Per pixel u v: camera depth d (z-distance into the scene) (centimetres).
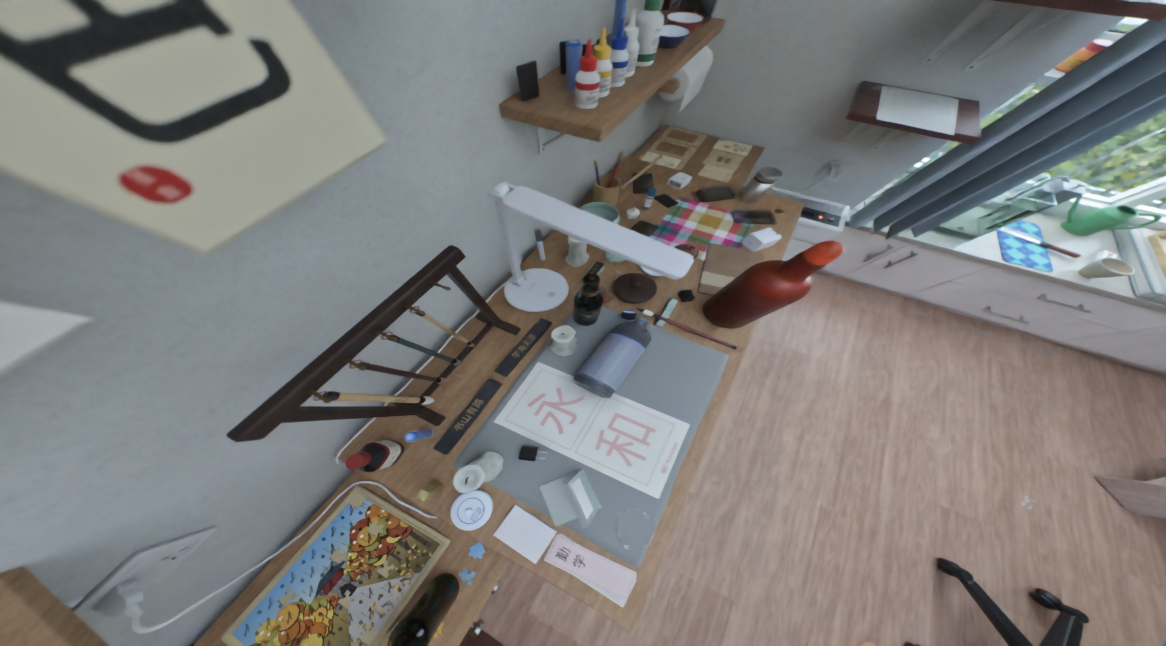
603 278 75.1
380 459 48.9
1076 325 127.7
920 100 80.6
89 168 13.4
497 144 48.0
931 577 100.4
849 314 152.1
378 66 28.3
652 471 53.3
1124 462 118.7
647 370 62.8
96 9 11.8
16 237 17.7
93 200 13.9
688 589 98.2
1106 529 107.5
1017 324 139.3
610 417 57.9
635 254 37.6
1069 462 118.5
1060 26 66.0
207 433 34.1
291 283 32.7
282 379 38.5
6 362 14.6
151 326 25.0
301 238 31.0
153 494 32.8
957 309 145.5
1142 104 62.6
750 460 117.7
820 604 96.7
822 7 77.5
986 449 120.6
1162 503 103.0
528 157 57.2
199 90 15.0
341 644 50.2
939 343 144.3
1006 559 103.0
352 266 38.0
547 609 95.5
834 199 121.8
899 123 74.7
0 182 16.4
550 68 48.5
